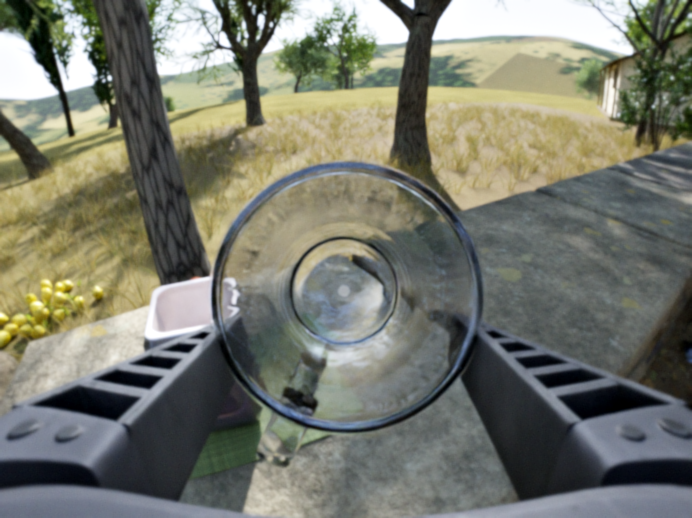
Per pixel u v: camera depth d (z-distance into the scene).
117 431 0.052
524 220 0.678
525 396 0.074
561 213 0.707
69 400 0.063
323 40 31.481
